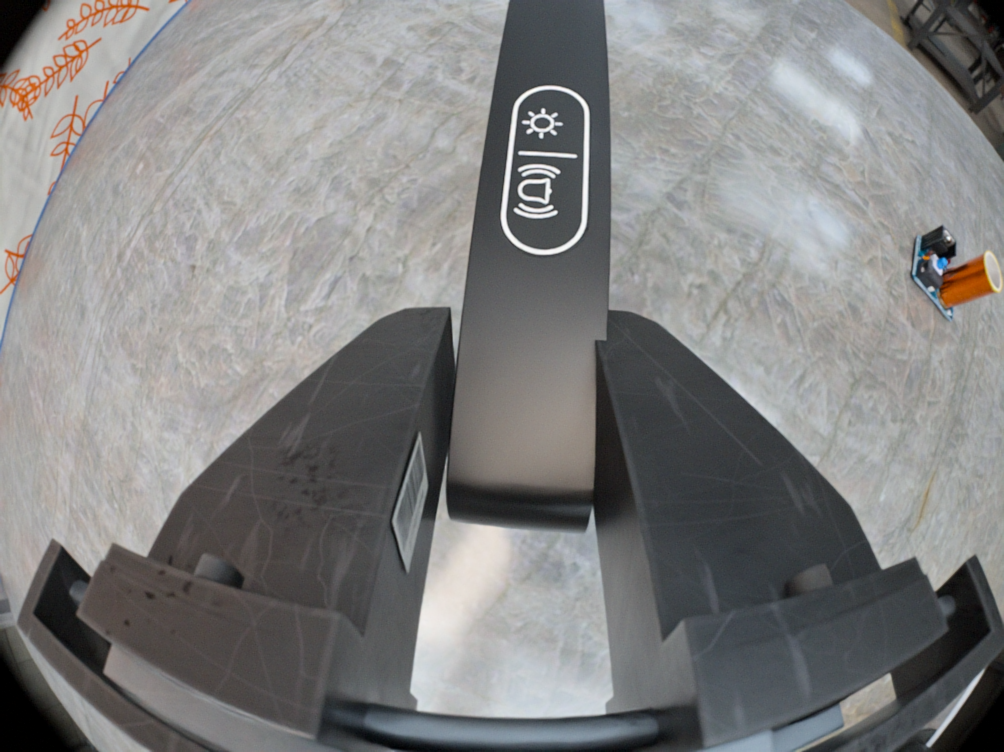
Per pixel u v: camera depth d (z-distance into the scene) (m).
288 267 0.169
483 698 0.142
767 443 0.058
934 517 0.132
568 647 0.143
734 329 0.153
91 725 0.144
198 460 0.163
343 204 0.170
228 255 0.173
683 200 0.160
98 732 0.142
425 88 0.175
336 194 0.171
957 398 0.138
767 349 0.151
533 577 0.148
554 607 0.146
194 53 0.204
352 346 0.081
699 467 0.055
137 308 0.176
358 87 0.179
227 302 0.170
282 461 0.055
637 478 0.054
